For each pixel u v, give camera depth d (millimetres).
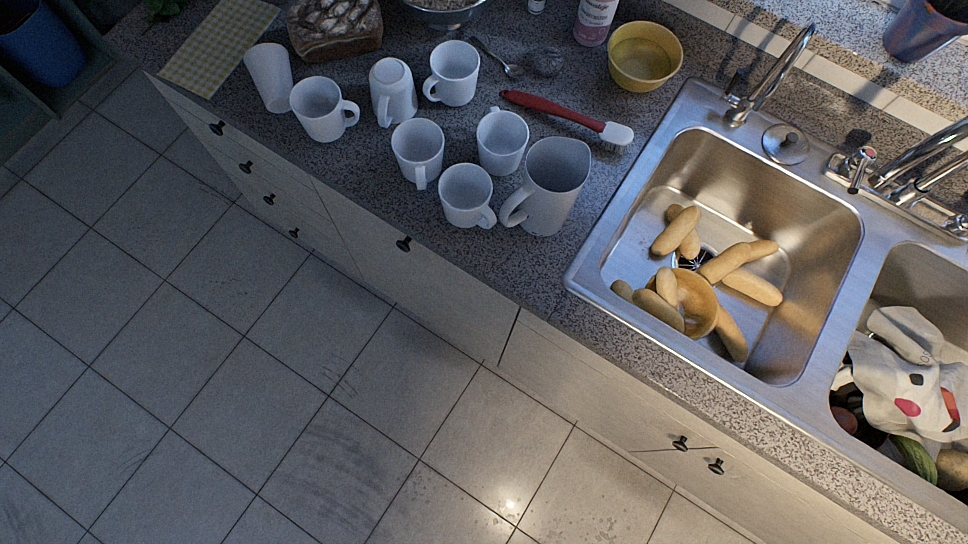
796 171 971
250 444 1672
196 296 1819
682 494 1649
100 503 1610
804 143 981
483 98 1011
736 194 1082
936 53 877
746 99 951
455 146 977
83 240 1876
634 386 1006
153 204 1924
